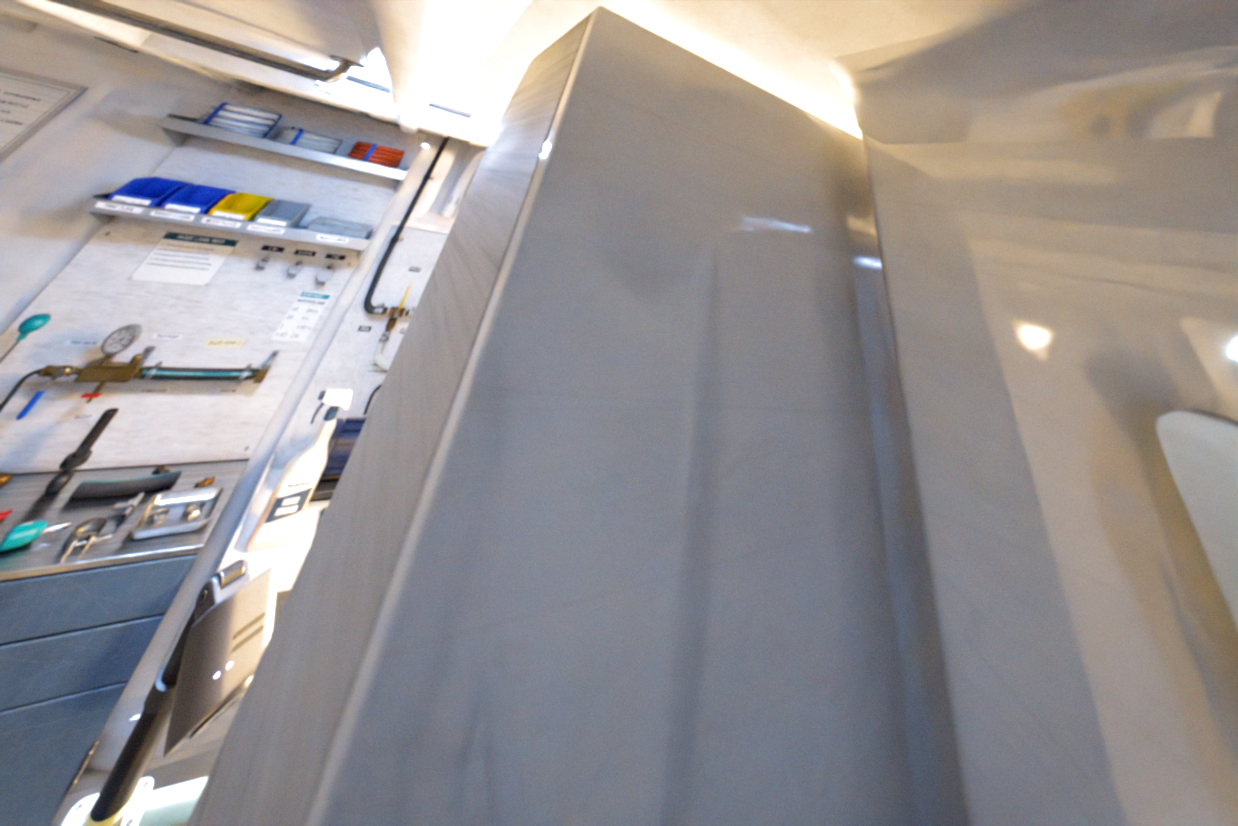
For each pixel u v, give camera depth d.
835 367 0.181
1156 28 0.145
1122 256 0.139
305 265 1.295
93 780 0.827
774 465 0.144
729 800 0.101
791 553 0.135
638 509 0.114
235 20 0.532
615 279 0.136
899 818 0.123
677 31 0.254
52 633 0.726
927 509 0.149
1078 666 0.112
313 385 1.204
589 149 0.150
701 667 0.108
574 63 0.171
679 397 0.134
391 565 0.092
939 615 0.136
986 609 0.129
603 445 0.115
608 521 0.109
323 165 1.419
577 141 0.149
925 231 0.191
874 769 0.124
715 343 0.150
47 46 1.167
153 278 1.108
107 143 1.164
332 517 0.156
